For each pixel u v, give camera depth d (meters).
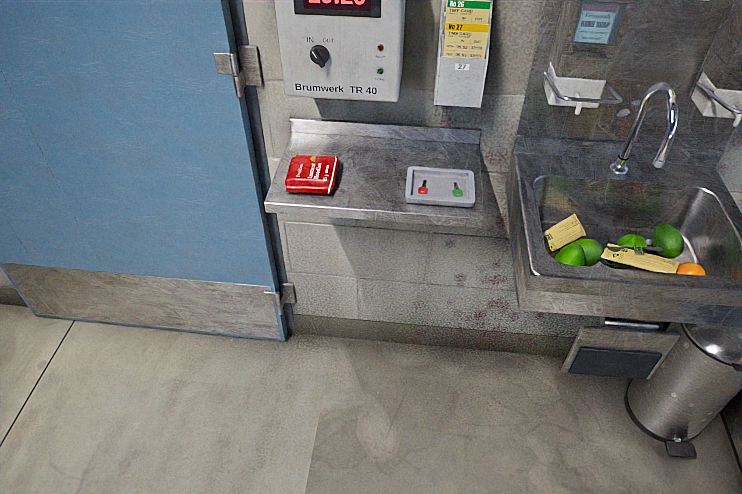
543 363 1.957
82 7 1.158
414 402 1.845
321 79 1.118
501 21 1.137
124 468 1.670
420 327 1.939
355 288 1.822
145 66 1.249
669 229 1.263
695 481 1.640
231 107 1.306
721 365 1.417
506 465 1.685
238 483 1.642
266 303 1.853
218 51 1.203
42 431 1.754
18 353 1.975
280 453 1.713
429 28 1.165
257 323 1.944
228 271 1.754
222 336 2.040
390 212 1.164
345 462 1.693
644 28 1.108
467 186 1.218
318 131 1.374
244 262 1.713
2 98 1.354
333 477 1.658
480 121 1.316
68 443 1.726
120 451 1.710
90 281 1.876
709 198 1.253
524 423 1.788
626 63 1.166
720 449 1.713
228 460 1.695
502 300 1.785
